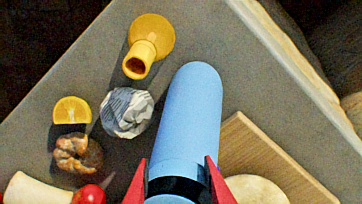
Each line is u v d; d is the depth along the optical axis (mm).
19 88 1657
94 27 459
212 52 457
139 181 245
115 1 437
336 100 839
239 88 483
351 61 961
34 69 1584
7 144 603
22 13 1436
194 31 444
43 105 544
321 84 816
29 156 613
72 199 609
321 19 1292
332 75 981
